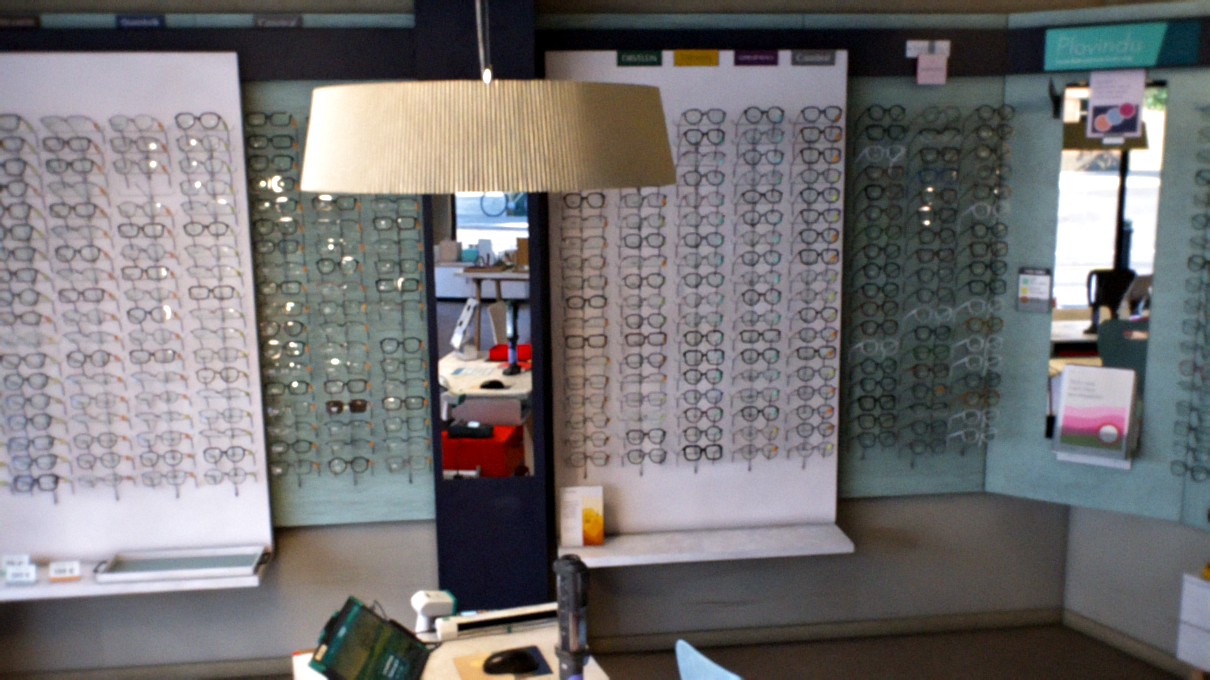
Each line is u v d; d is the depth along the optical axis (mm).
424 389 3669
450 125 1500
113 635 3741
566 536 3665
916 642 4003
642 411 3713
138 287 3452
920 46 3618
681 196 3599
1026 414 3845
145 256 3438
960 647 3959
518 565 3593
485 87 1499
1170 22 3385
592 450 3717
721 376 3584
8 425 3481
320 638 2082
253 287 3501
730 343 3706
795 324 3721
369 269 3579
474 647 2335
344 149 1565
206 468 3577
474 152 1499
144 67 3340
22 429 3350
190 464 3569
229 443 3571
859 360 3828
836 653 3925
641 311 3651
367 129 1539
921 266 3793
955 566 4060
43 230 3389
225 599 3764
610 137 1572
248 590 3767
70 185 3249
